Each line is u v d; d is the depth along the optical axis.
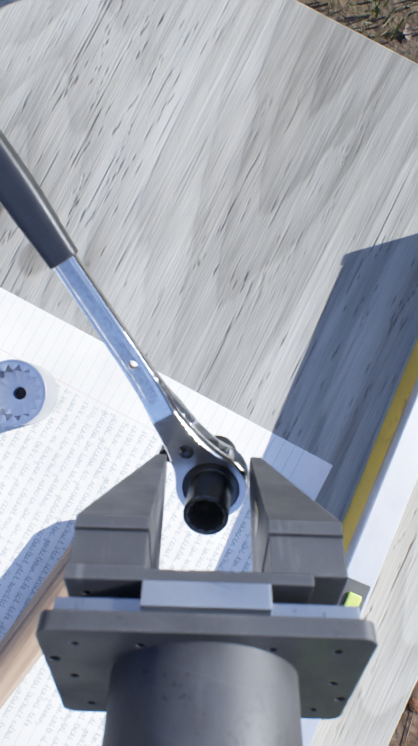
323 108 0.488
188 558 0.465
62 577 0.430
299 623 0.190
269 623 0.190
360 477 0.467
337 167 0.487
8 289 0.467
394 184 0.489
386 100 0.492
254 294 0.478
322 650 0.194
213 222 0.479
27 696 0.454
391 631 0.472
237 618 0.191
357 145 0.489
